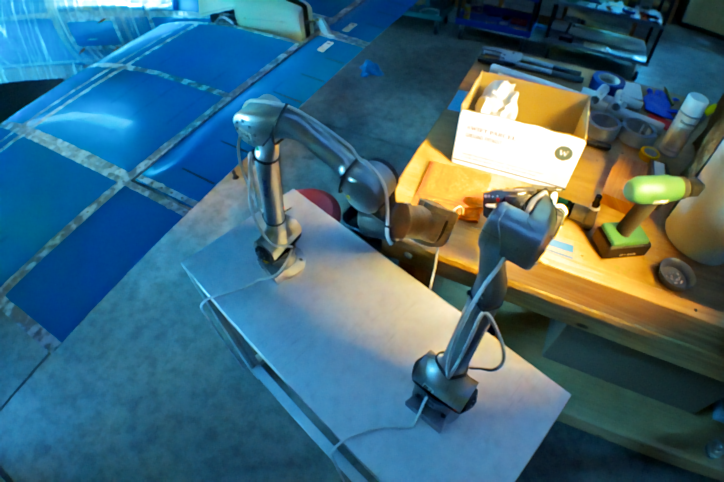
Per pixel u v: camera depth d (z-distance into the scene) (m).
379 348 0.874
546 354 1.442
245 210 2.299
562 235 0.957
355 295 0.963
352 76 3.274
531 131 0.969
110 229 0.787
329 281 0.991
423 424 0.769
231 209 2.307
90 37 1.624
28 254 0.735
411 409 0.782
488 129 1.017
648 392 1.319
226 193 2.396
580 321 0.910
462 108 1.010
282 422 1.542
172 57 1.224
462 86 1.413
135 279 1.998
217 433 1.514
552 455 1.429
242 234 1.098
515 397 0.796
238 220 2.249
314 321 0.920
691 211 0.859
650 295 0.738
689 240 0.879
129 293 1.943
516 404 0.787
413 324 0.910
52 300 0.680
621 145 1.185
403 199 1.049
